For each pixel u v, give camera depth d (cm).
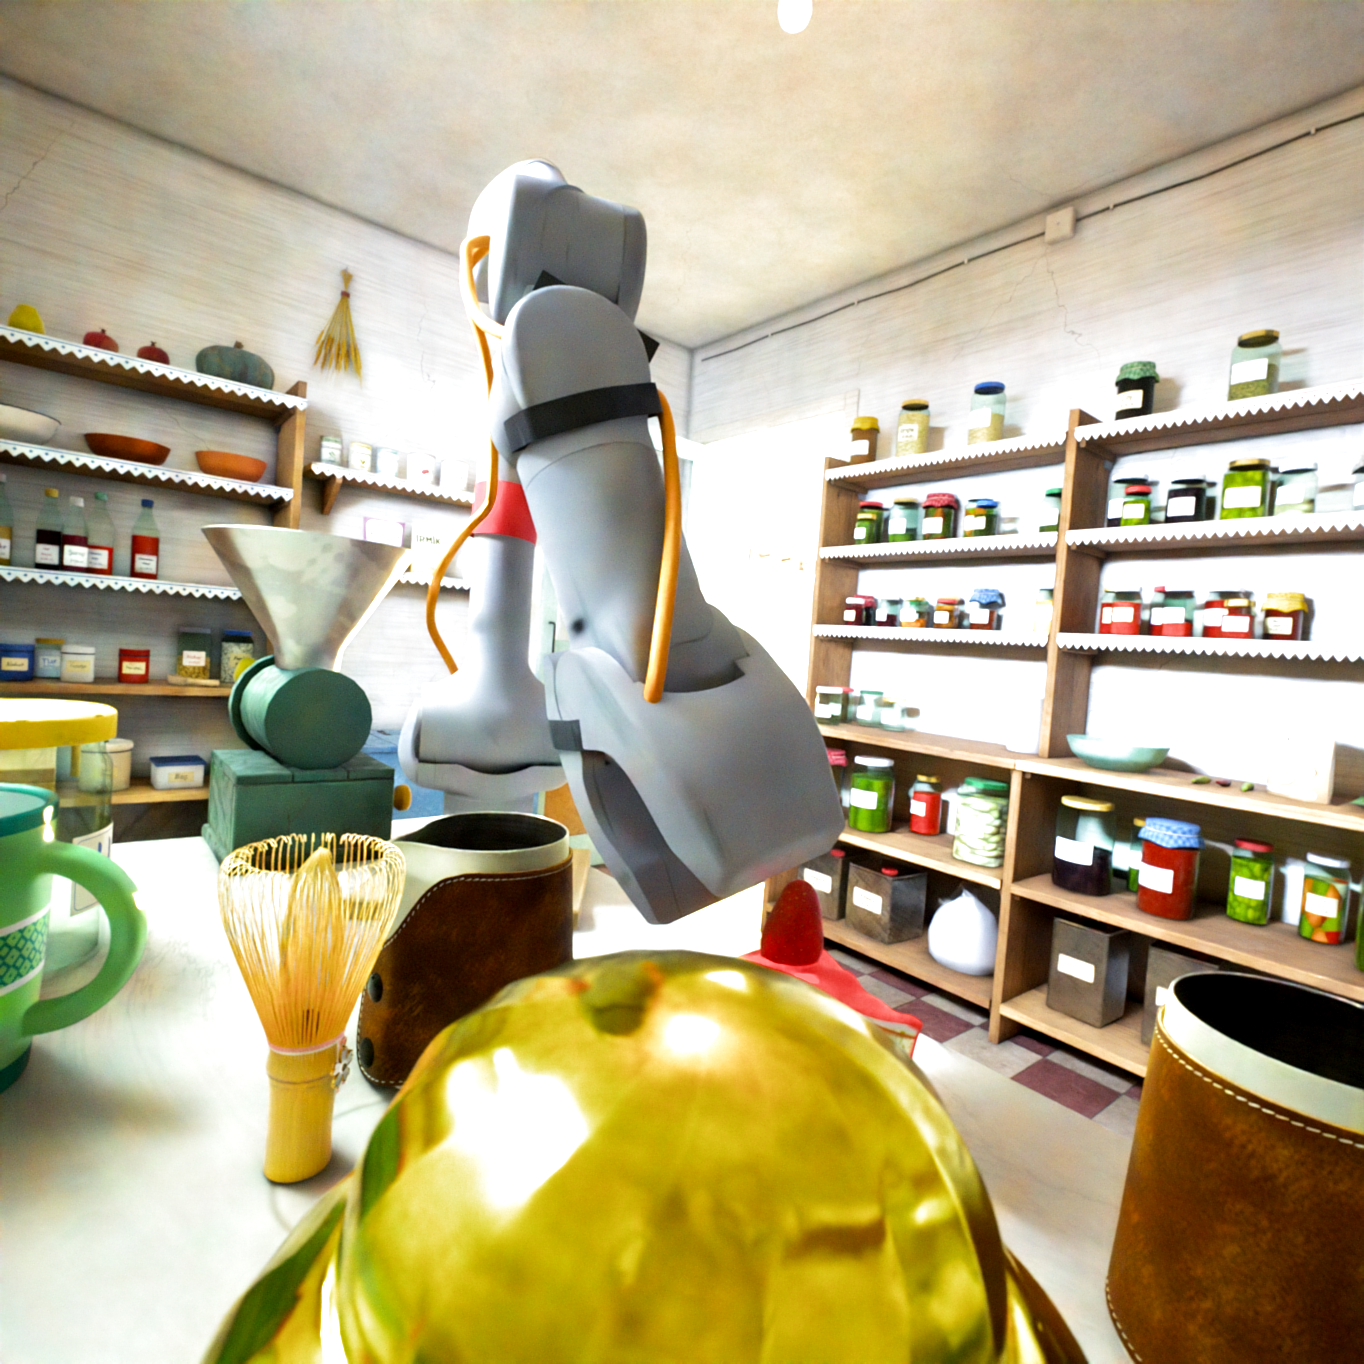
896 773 288.3
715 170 243.3
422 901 31.0
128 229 244.7
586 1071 9.2
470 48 200.1
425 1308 7.7
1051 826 225.6
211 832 62.2
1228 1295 18.7
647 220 274.9
